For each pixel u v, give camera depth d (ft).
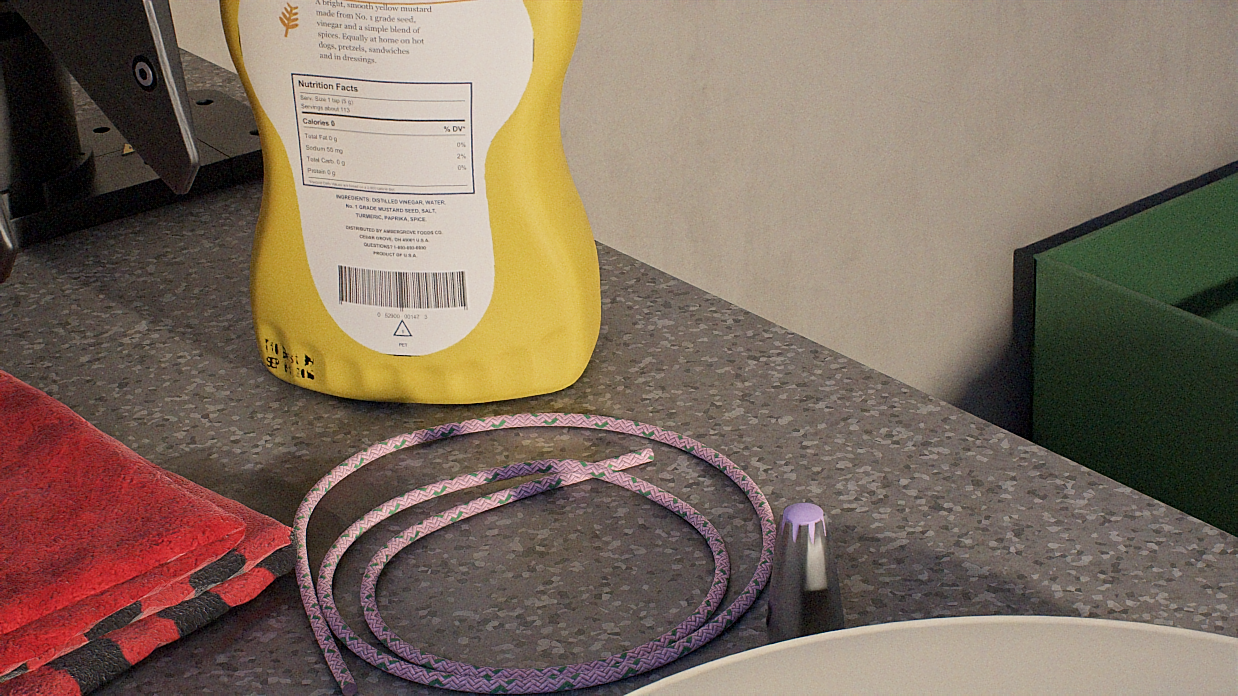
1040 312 5.050
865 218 4.808
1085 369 4.997
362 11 2.147
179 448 2.256
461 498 2.148
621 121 4.351
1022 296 5.172
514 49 2.159
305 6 2.163
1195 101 5.324
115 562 1.956
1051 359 5.066
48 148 2.688
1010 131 4.988
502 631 1.955
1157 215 5.198
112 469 2.074
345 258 2.254
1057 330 5.026
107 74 1.862
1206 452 4.804
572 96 4.265
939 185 4.908
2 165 2.658
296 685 1.902
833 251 4.781
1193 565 1.991
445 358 2.267
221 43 3.808
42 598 1.920
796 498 2.119
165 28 1.813
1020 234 5.106
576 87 4.265
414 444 2.232
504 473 2.153
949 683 1.734
